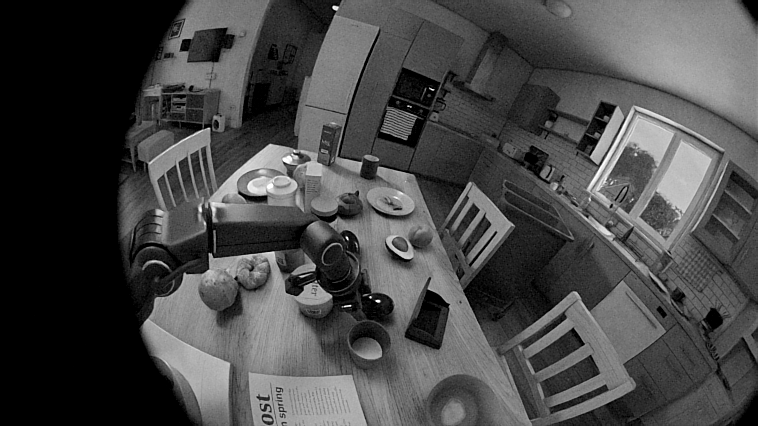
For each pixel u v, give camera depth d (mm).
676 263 1156
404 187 947
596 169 2081
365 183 813
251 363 139
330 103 1863
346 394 201
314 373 205
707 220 797
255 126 1990
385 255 538
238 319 177
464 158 3127
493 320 1382
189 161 252
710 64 435
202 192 734
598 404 313
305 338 247
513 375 1005
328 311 310
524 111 2805
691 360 491
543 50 2291
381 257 524
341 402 184
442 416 234
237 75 1227
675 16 384
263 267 276
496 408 243
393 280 478
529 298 1775
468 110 3251
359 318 299
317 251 171
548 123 2612
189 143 232
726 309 550
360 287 266
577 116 2154
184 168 634
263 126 2121
